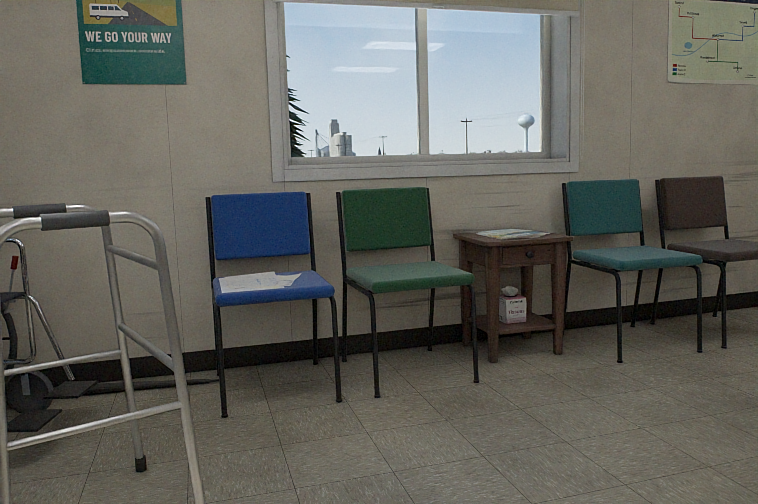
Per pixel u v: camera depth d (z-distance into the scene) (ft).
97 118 8.690
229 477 6.193
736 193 12.068
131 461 6.584
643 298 11.732
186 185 9.142
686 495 5.591
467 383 8.685
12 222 3.941
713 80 11.578
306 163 10.124
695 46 11.371
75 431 4.209
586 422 7.256
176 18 8.814
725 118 11.774
